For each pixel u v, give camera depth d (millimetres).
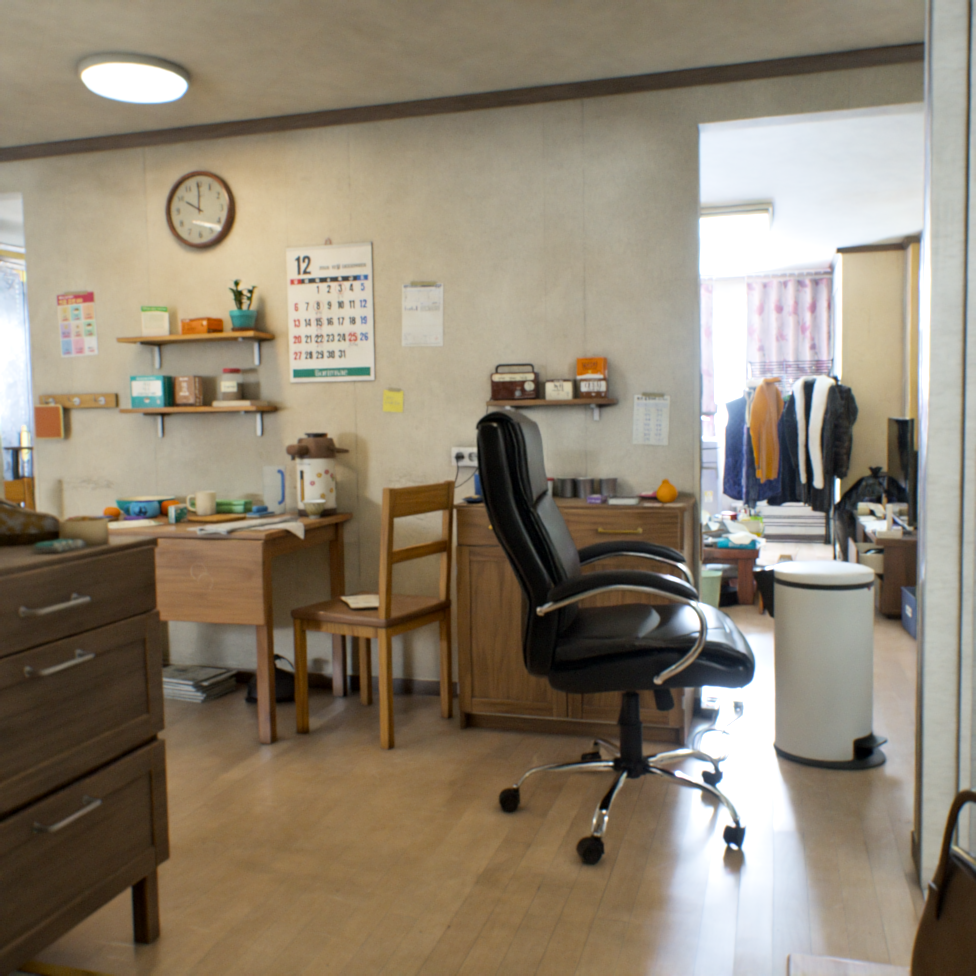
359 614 3304
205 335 3863
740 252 7277
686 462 3539
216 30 3000
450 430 3783
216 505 4039
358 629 3282
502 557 3341
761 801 2762
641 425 3573
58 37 3033
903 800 2752
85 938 2085
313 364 3920
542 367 3664
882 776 2936
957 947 1028
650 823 2625
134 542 1968
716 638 2428
